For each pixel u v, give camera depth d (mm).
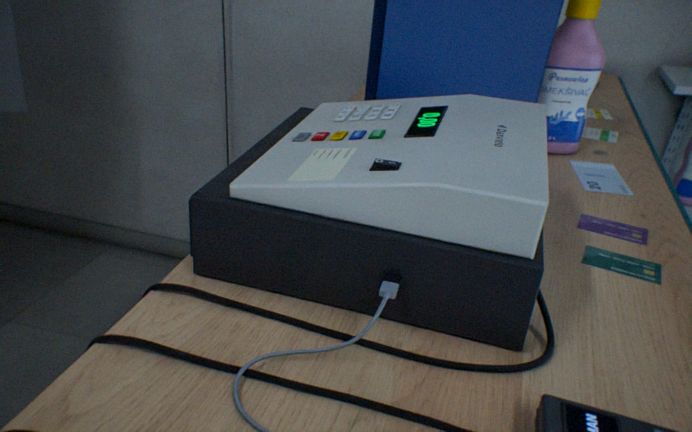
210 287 665
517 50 1004
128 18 2050
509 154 647
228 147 2155
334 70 1929
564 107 1085
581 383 581
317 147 711
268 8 1905
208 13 1965
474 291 591
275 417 509
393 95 995
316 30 1892
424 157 634
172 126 2181
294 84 1986
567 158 1113
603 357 618
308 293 648
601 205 942
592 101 1462
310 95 1987
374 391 545
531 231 560
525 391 564
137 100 2174
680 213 952
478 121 740
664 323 681
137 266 2345
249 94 2045
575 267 770
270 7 1902
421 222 586
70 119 2286
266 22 1925
